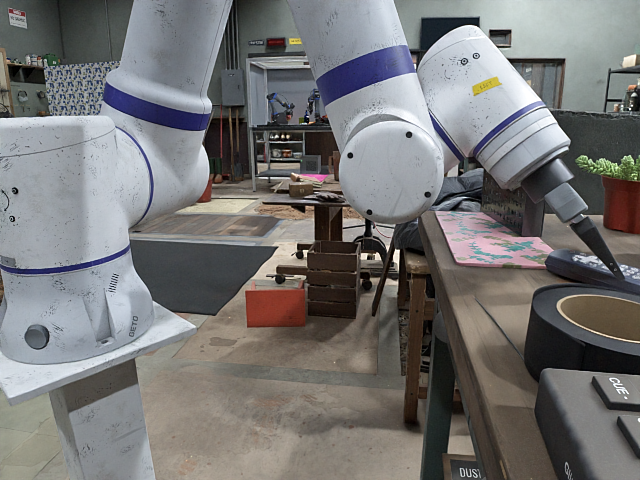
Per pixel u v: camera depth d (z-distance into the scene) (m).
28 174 0.456
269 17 6.903
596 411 0.216
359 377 1.782
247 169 7.645
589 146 3.434
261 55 7.085
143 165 0.587
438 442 0.936
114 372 0.587
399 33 0.398
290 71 6.680
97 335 0.530
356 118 0.401
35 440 1.407
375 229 4.134
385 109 0.391
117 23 7.275
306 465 1.322
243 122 7.428
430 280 2.104
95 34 7.381
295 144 10.546
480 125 0.499
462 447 1.384
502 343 0.365
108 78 0.600
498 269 0.543
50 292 0.494
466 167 6.540
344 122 0.411
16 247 0.478
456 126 0.511
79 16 7.334
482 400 0.294
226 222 4.471
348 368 1.848
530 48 6.467
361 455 1.360
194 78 0.610
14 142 0.446
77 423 0.560
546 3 6.263
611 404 0.216
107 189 0.519
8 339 0.497
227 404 1.615
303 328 2.206
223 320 2.298
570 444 0.202
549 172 0.483
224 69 7.233
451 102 0.508
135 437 0.628
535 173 0.490
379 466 1.314
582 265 0.480
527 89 0.491
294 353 1.970
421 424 1.497
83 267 0.506
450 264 0.564
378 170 0.398
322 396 1.661
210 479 1.266
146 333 0.575
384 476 1.275
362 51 0.384
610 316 0.338
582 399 0.226
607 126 3.380
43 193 0.466
